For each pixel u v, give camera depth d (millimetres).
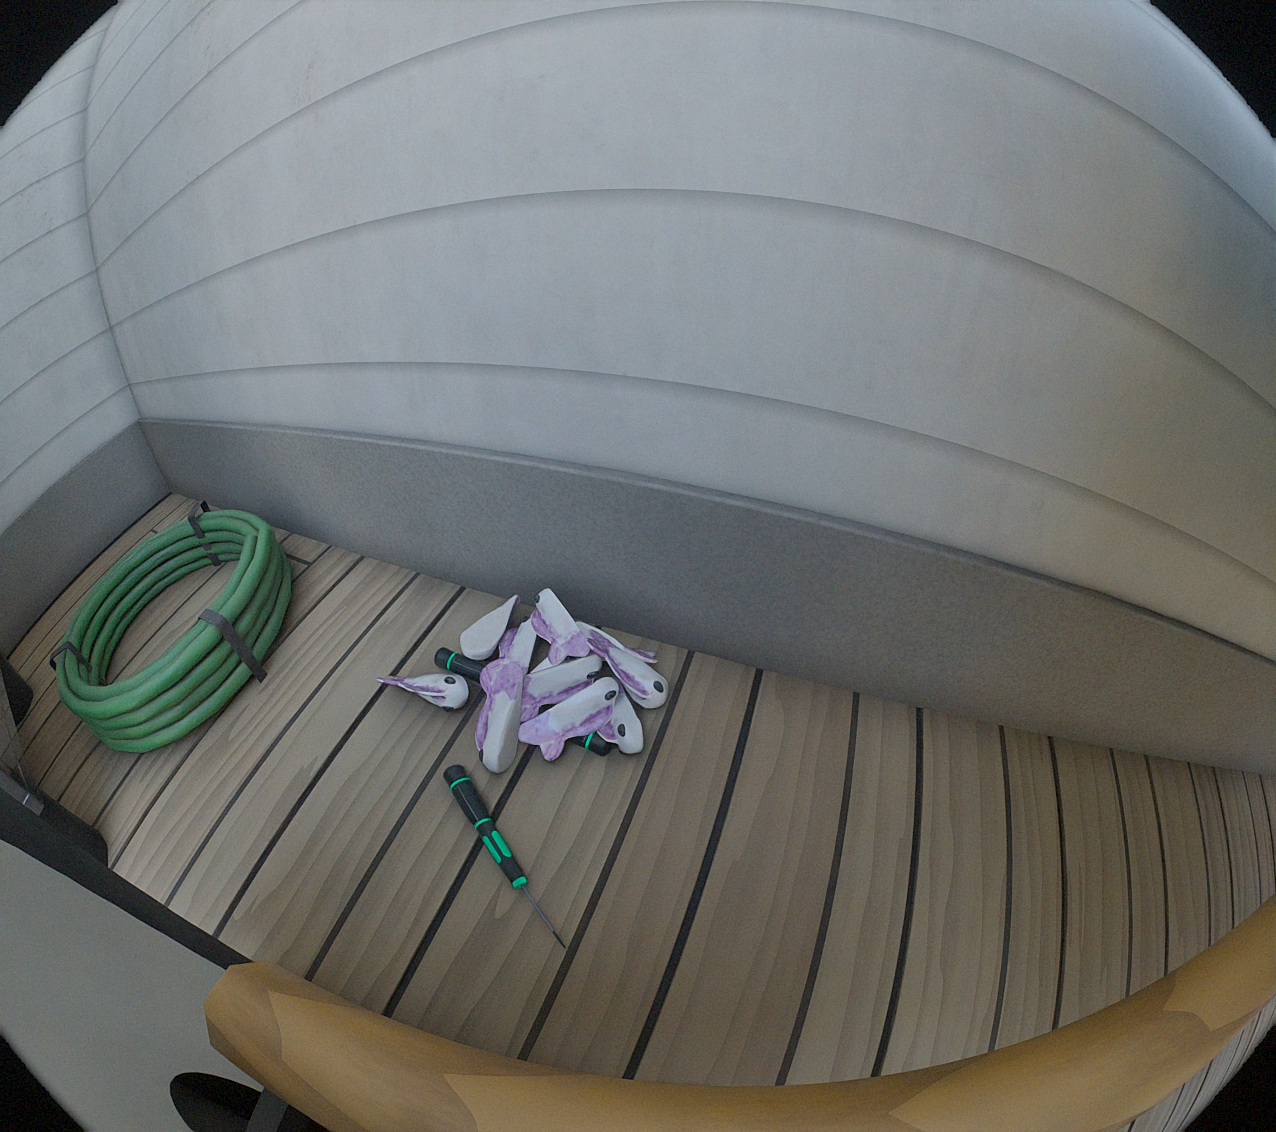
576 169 209
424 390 347
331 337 337
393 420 378
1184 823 236
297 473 459
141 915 108
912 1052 177
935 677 345
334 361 354
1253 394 116
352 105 193
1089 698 295
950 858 274
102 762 283
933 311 200
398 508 434
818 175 176
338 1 125
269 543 411
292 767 322
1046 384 195
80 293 349
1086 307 158
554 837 301
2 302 199
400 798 314
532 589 442
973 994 196
